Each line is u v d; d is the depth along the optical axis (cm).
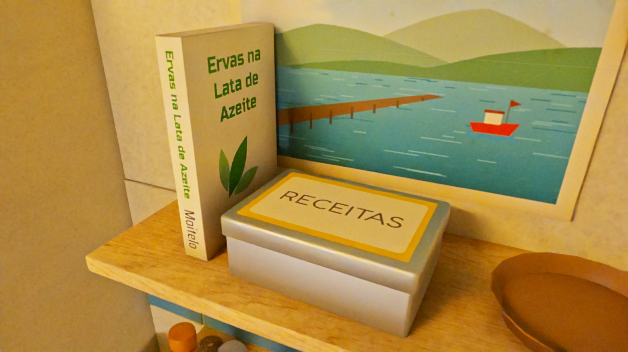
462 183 41.0
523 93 35.7
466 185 40.9
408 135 41.4
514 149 37.7
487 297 35.1
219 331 68.7
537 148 36.9
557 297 34.5
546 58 34.0
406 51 38.4
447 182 41.6
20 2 45.3
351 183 40.8
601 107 33.7
